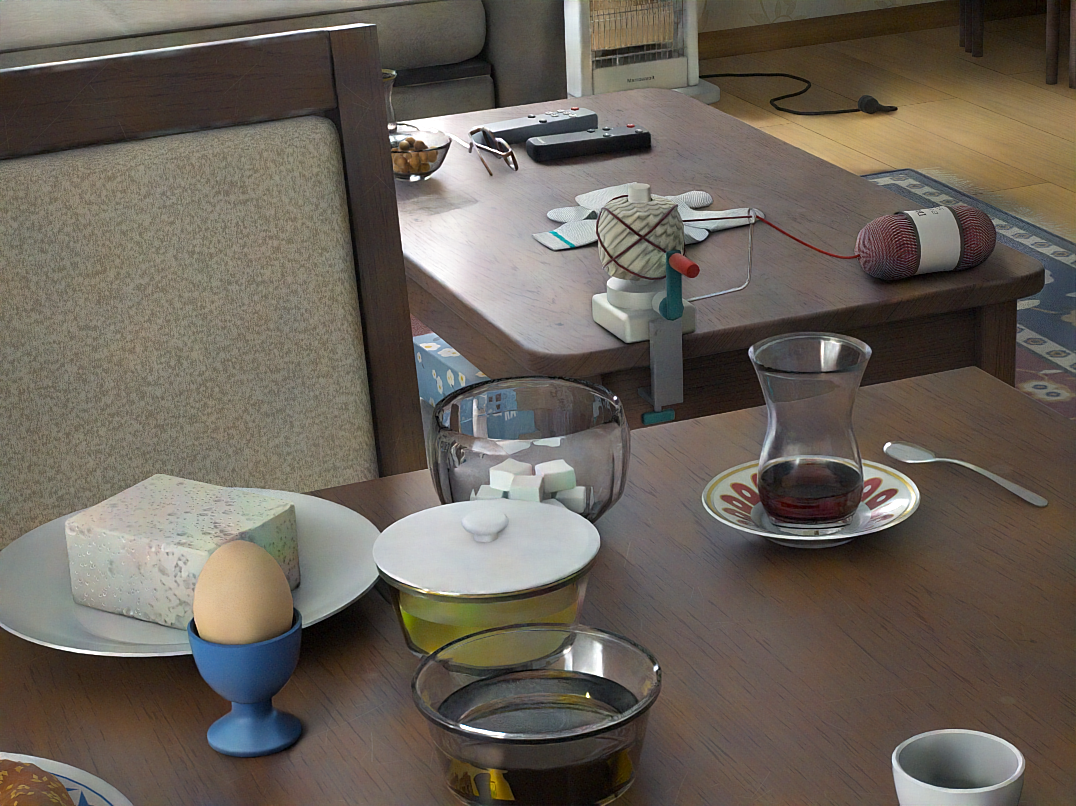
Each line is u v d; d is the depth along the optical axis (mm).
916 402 1483
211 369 1647
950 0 5930
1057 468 1379
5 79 1573
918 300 2657
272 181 1642
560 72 4547
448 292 2747
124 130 1608
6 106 1576
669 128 3353
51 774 1026
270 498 1255
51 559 1284
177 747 1119
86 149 1604
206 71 1623
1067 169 4748
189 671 1190
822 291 2680
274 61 1640
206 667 1096
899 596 1234
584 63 5232
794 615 1219
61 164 1588
